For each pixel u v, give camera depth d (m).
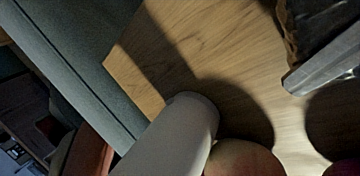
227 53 0.130
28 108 2.332
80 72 0.260
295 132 0.138
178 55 0.157
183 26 0.136
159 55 0.170
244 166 0.127
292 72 0.078
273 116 0.141
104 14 0.323
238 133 0.175
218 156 0.147
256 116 0.150
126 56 0.200
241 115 0.159
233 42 0.122
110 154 0.435
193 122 0.137
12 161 2.327
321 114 0.118
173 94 0.194
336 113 0.112
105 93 0.273
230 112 0.164
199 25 0.129
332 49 0.065
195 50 0.144
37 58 0.271
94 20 0.300
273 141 0.156
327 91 0.107
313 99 0.115
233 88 0.146
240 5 0.106
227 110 0.165
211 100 0.168
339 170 0.107
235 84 0.142
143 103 0.243
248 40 0.116
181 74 0.169
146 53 0.178
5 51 2.468
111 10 0.342
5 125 2.105
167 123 0.134
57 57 0.251
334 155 0.131
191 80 0.167
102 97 0.271
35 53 0.262
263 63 0.119
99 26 0.303
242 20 0.110
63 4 0.268
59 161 1.116
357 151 0.118
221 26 0.120
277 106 0.133
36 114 2.375
